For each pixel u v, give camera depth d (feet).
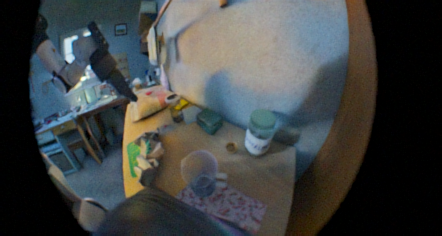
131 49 4.414
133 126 1.260
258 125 0.608
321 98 0.356
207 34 1.250
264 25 0.676
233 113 1.191
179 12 1.668
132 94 0.849
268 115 0.670
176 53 2.096
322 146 0.286
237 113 1.138
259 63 0.806
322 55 0.320
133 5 3.971
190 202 0.392
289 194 0.231
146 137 0.858
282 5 0.492
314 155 0.352
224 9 0.948
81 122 1.486
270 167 0.510
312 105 0.430
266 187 0.375
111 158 2.262
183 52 1.842
